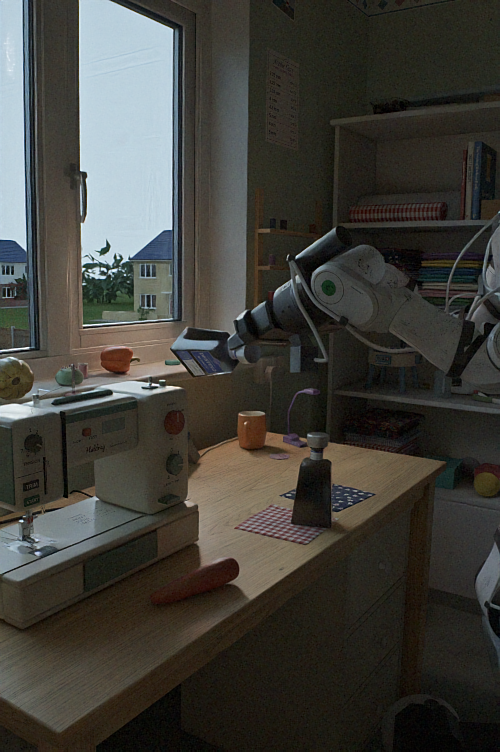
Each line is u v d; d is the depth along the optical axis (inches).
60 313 68.14
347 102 103.67
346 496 57.80
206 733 67.80
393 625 67.64
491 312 56.89
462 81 100.17
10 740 55.43
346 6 100.54
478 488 93.52
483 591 49.76
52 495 37.54
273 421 94.11
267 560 44.66
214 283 87.90
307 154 94.89
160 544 43.81
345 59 101.82
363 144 103.72
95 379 67.36
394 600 67.06
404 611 69.98
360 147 102.93
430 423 108.45
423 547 68.88
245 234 84.28
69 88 66.94
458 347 35.01
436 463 68.43
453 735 57.26
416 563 69.53
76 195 69.18
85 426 39.68
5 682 30.50
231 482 61.40
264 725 63.30
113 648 33.68
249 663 63.39
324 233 101.35
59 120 65.47
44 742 29.27
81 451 39.60
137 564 41.90
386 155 107.12
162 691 34.95
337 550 48.37
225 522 51.45
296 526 50.72
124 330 77.04
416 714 60.01
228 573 40.33
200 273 86.64
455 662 82.83
